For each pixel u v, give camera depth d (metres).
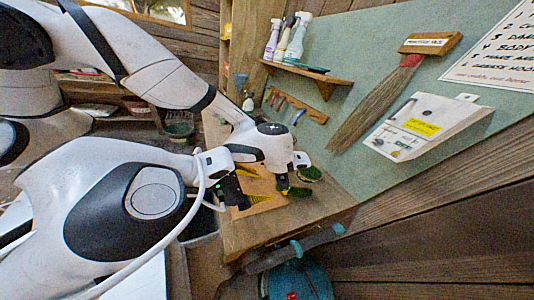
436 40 0.344
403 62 0.406
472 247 0.357
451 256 0.390
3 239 0.119
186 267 0.742
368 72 0.515
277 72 1.068
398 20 0.428
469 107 0.270
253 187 0.563
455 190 0.373
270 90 1.118
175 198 0.146
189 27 1.614
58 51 0.193
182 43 1.643
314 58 0.734
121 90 1.428
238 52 1.034
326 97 0.662
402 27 0.422
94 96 1.739
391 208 0.507
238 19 0.897
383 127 0.399
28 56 0.175
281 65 0.744
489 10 0.298
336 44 0.617
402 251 0.489
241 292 0.817
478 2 0.309
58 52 0.194
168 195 0.144
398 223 0.492
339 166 0.663
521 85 0.276
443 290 0.410
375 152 0.520
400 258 0.496
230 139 0.345
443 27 0.354
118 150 0.163
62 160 0.129
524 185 0.291
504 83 0.291
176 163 0.209
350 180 0.620
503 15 0.286
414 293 0.471
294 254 0.404
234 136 0.351
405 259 0.484
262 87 1.310
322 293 0.627
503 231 0.317
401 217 0.483
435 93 0.377
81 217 0.100
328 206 0.553
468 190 0.355
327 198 0.586
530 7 0.262
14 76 0.237
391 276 0.528
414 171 0.429
